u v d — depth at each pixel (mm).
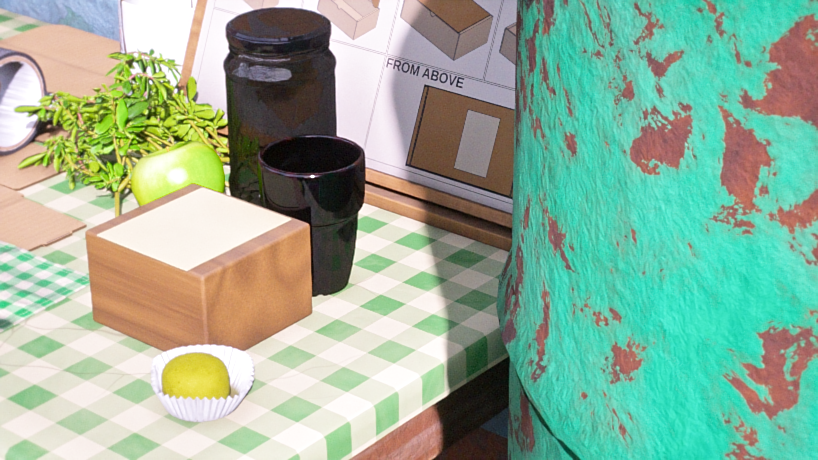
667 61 750
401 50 1483
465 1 1447
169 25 1649
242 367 1220
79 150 1557
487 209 1416
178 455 1149
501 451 1739
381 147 1493
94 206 1497
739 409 779
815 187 716
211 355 1200
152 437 1169
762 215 737
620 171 796
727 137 736
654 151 772
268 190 1308
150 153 1599
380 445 1335
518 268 940
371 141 1499
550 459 917
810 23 691
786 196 725
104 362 1259
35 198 1513
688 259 774
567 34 815
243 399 1212
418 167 1470
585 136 817
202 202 1321
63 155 1541
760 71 714
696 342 784
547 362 898
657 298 796
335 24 1525
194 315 1232
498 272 1380
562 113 834
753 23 709
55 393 1221
